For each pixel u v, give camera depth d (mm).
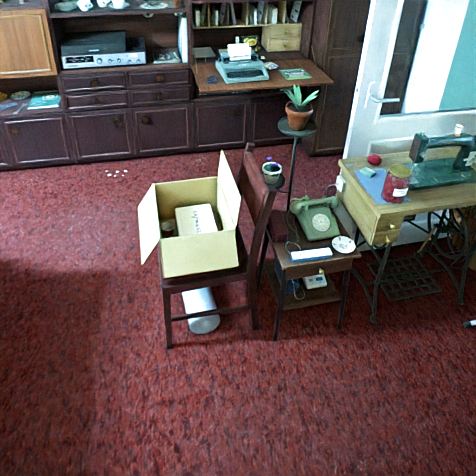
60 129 3034
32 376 1834
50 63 2778
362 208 1831
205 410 1735
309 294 2016
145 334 2033
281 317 2132
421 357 1949
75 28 3075
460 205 1760
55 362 1895
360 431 1670
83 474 1519
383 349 1985
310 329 2075
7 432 1631
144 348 1970
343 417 1717
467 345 2001
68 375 1845
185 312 2146
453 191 1814
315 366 1910
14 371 1849
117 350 1957
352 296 2249
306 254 1780
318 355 1957
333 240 1859
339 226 1963
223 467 1555
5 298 2183
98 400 1757
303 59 3163
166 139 3258
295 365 1913
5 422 1663
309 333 2056
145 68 2959
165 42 3269
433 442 1631
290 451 1606
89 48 2864
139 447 1606
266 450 1608
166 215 2039
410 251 2538
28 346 1957
